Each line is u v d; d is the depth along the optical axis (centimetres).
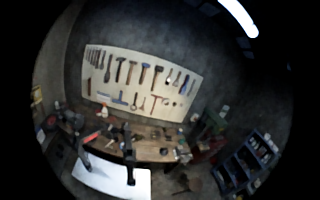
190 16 70.2
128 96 105.4
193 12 66.6
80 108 88.0
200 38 86.2
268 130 52.2
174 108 123.6
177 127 144.9
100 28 59.6
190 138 168.7
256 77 106.3
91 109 101.3
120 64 84.9
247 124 117.3
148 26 73.4
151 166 116.4
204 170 137.4
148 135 109.0
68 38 42.3
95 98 97.7
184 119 139.1
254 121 99.3
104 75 87.9
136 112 117.2
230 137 151.4
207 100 130.1
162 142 105.0
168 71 99.6
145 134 108.7
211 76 112.4
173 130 138.0
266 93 75.4
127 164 37.0
